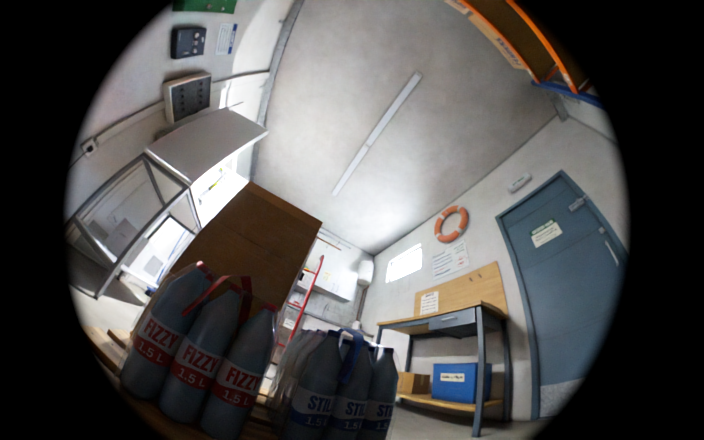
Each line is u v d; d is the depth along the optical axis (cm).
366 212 343.1
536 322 86.5
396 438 52.1
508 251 142.6
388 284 322.8
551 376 51.7
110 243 61.1
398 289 287.5
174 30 43.8
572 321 59.2
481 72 129.0
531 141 151.8
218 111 129.8
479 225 196.6
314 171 303.4
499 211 174.3
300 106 221.7
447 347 149.3
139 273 77.2
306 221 76.0
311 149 272.2
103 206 62.6
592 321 44.3
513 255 135.2
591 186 71.0
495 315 107.2
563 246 89.5
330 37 145.3
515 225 148.1
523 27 39.6
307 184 329.6
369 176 282.9
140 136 74.7
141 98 58.3
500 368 90.1
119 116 49.2
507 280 130.1
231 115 136.0
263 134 147.0
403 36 128.9
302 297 310.2
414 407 123.9
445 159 224.5
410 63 150.2
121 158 66.1
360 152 250.1
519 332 94.3
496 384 83.8
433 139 210.1
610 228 49.4
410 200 294.6
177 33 46.1
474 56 119.2
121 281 88.0
